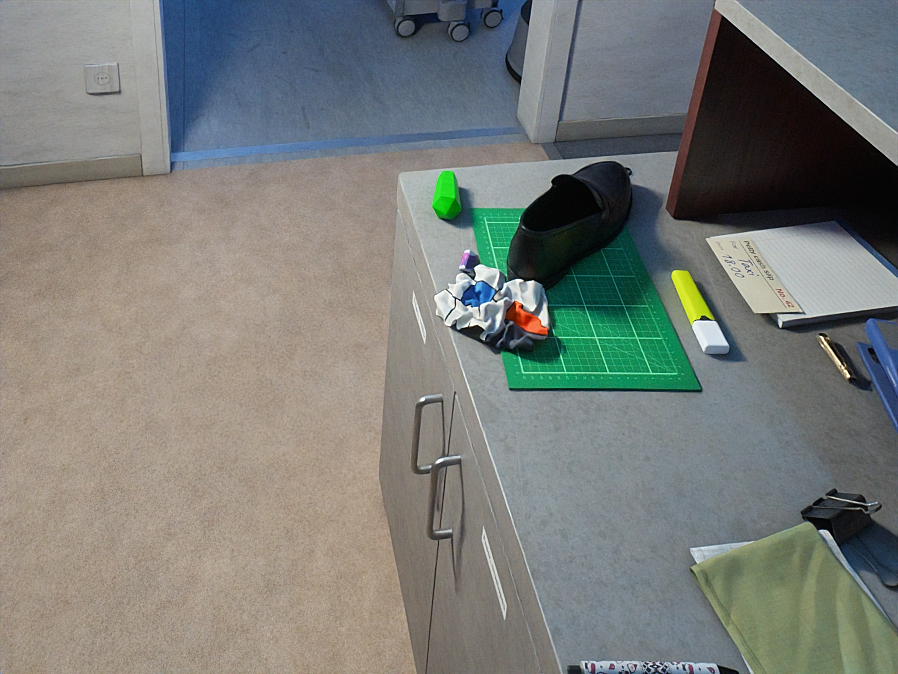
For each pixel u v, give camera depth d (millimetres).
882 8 1123
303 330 2034
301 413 1849
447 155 2631
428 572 1277
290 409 1856
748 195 1309
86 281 2140
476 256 1211
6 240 2251
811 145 1287
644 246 1248
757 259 1221
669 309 1149
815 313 1145
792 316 1137
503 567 934
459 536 1100
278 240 2284
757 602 848
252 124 2723
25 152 2396
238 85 2912
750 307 1161
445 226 1260
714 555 879
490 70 3071
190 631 1507
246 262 2212
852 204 1357
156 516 1658
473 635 1063
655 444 980
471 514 1042
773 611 844
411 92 2923
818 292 1178
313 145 2640
